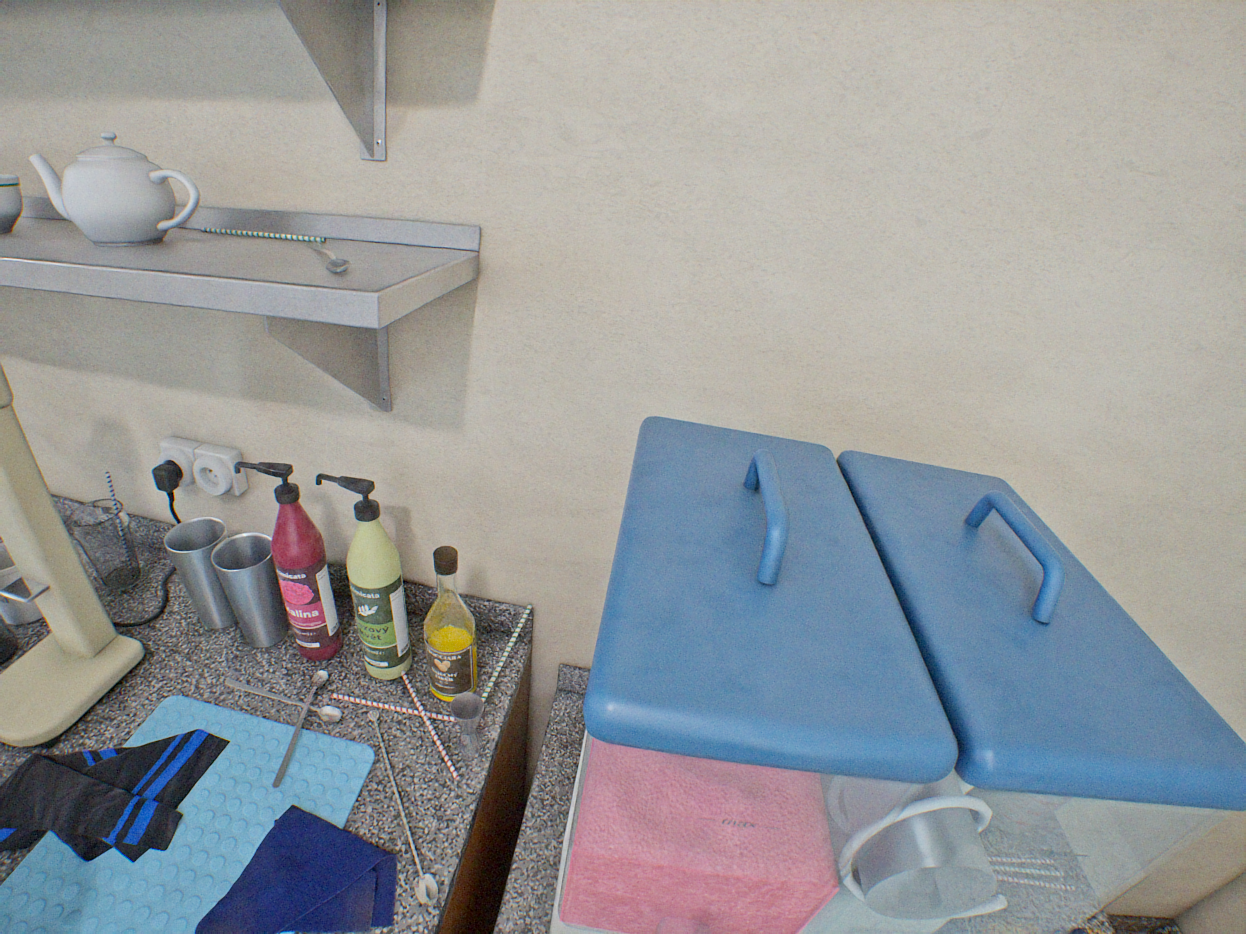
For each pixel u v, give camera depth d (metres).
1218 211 0.511
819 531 0.408
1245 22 0.431
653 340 0.679
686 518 0.404
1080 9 0.452
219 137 0.615
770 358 0.670
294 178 0.631
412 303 0.500
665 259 0.632
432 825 0.622
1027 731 0.257
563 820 0.762
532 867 0.695
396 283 0.470
